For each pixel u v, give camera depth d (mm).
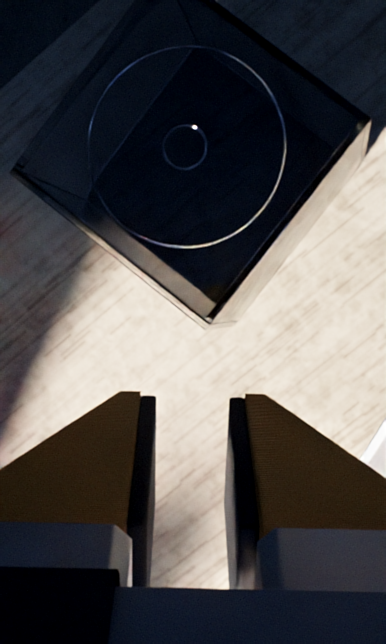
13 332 357
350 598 60
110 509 87
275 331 341
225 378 344
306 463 97
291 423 106
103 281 351
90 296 352
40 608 57
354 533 79
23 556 75
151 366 349
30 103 354
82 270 352
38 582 60
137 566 91
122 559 76
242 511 91
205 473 346
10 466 95
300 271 339
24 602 58
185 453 347
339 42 335
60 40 351
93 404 353
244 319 343
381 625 58
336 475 95
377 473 95
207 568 347
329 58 336
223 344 344
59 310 354
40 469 94
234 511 97
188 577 348
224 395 345
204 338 345
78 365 353
